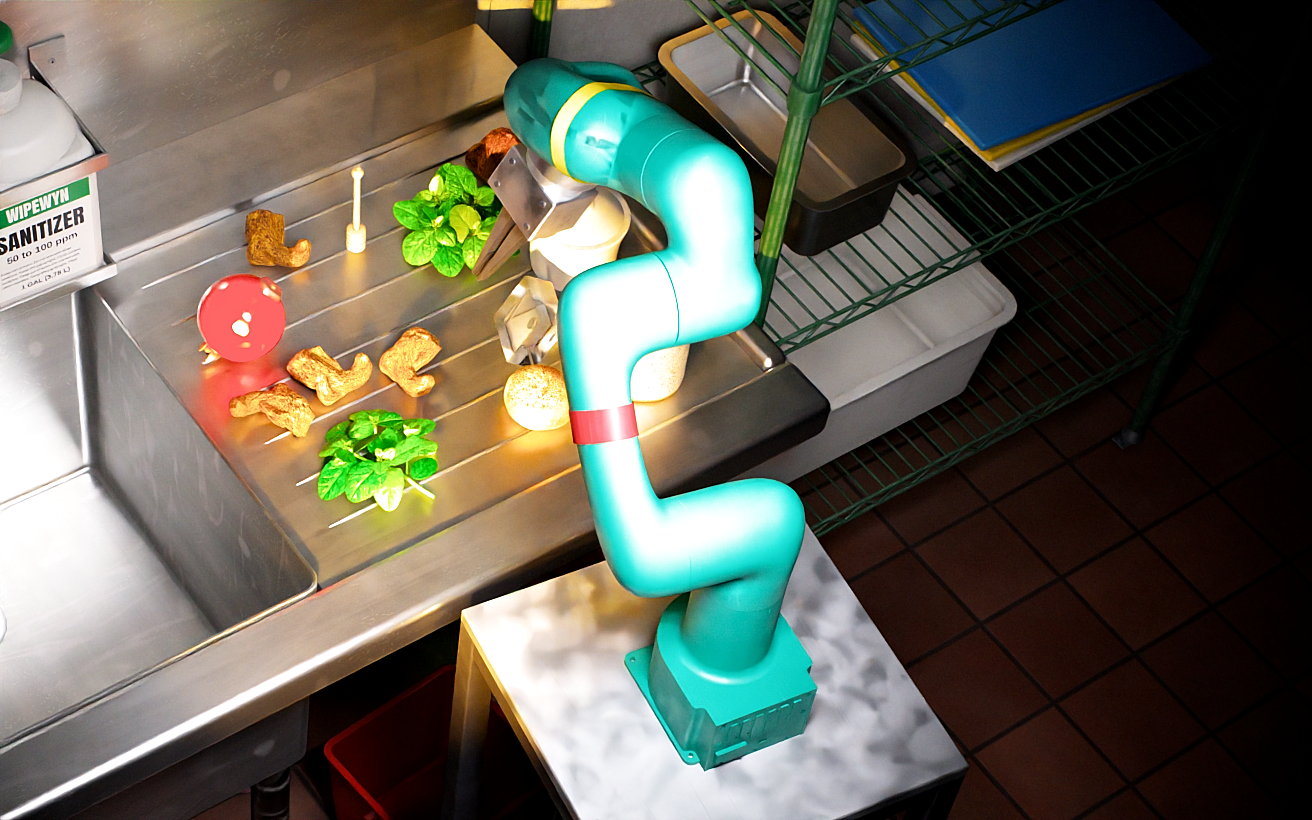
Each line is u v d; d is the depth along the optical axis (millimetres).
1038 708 3390
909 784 2199
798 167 2539
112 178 2551
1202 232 3994
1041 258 3917
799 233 2840
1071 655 3451
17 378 2527
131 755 2142
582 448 1982
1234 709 3426
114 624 2582
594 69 2118
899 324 3443
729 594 2065
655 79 3074
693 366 2502
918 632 3446
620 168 2018
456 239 2537
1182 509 3635
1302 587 3571
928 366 3226
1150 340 3835
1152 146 4088
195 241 2530
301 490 2352
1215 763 3367
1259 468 3700
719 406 2455
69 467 2682
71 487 2682
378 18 2652
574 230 2473
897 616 3458
